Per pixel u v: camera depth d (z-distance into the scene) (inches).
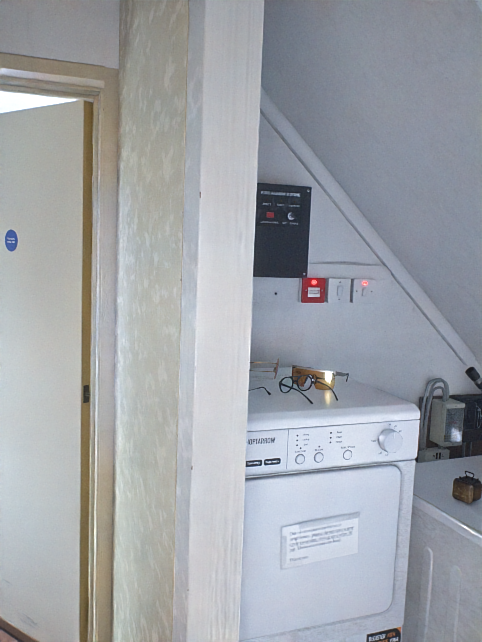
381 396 65.26
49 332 82.34
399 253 84.73
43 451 85.02
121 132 69.55
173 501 45.25
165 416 47.79
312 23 59.40
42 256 82.05
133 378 62.12
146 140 55.08
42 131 80.18
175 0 44.26
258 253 76.74
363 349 87.30
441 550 63.36
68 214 78.31
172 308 45.40
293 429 56.97
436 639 64.20
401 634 64.73
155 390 51.49
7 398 89.22
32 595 89.06
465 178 60.52
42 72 68.57
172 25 45.18
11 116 83.85
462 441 91.35
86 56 70.46
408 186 69.49
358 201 81.67
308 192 77.96
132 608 63.05
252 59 38.85
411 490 62.75
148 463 54.54
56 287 80.78
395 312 88.30
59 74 69.17
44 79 68.94
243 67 38.71
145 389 55.84
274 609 58.34
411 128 60.71
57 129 78.39
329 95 67.00
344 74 61.98
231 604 43.07
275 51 68.17
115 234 73.86
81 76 69.96
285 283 82.08
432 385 89.73
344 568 60.50
